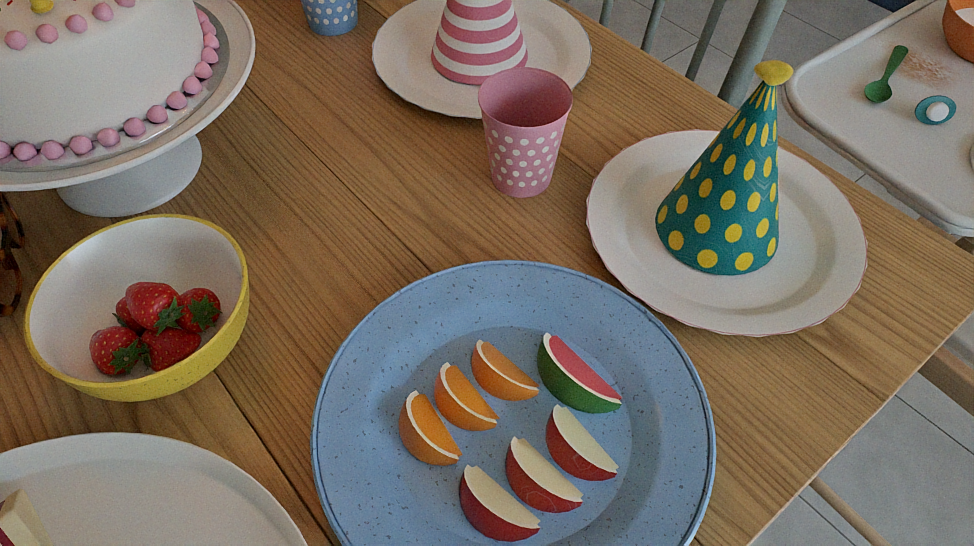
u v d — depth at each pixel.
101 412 0.524
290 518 0.454
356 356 0.527
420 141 0.704
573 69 0.754
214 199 0.655
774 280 0.598
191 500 0.480
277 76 0.767
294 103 0.739
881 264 0.609
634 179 0.662
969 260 0.612
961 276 0.602
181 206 0.650
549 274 0.574
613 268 0.587
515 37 0.747
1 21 0.488
